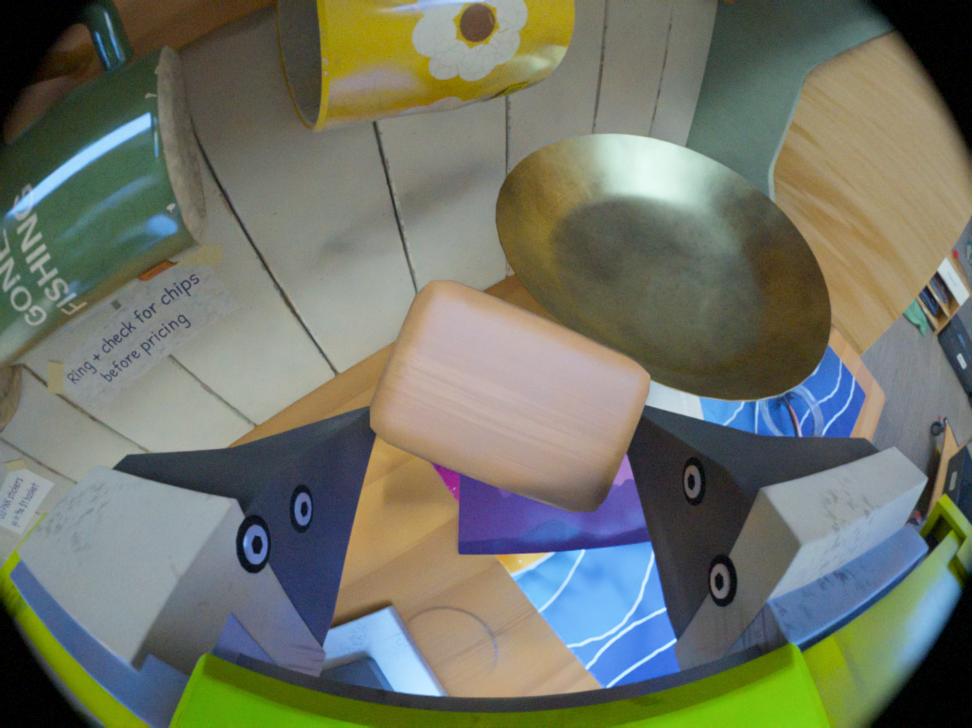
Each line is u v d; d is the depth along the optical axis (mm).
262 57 118
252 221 185
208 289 194
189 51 90
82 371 152
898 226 207
